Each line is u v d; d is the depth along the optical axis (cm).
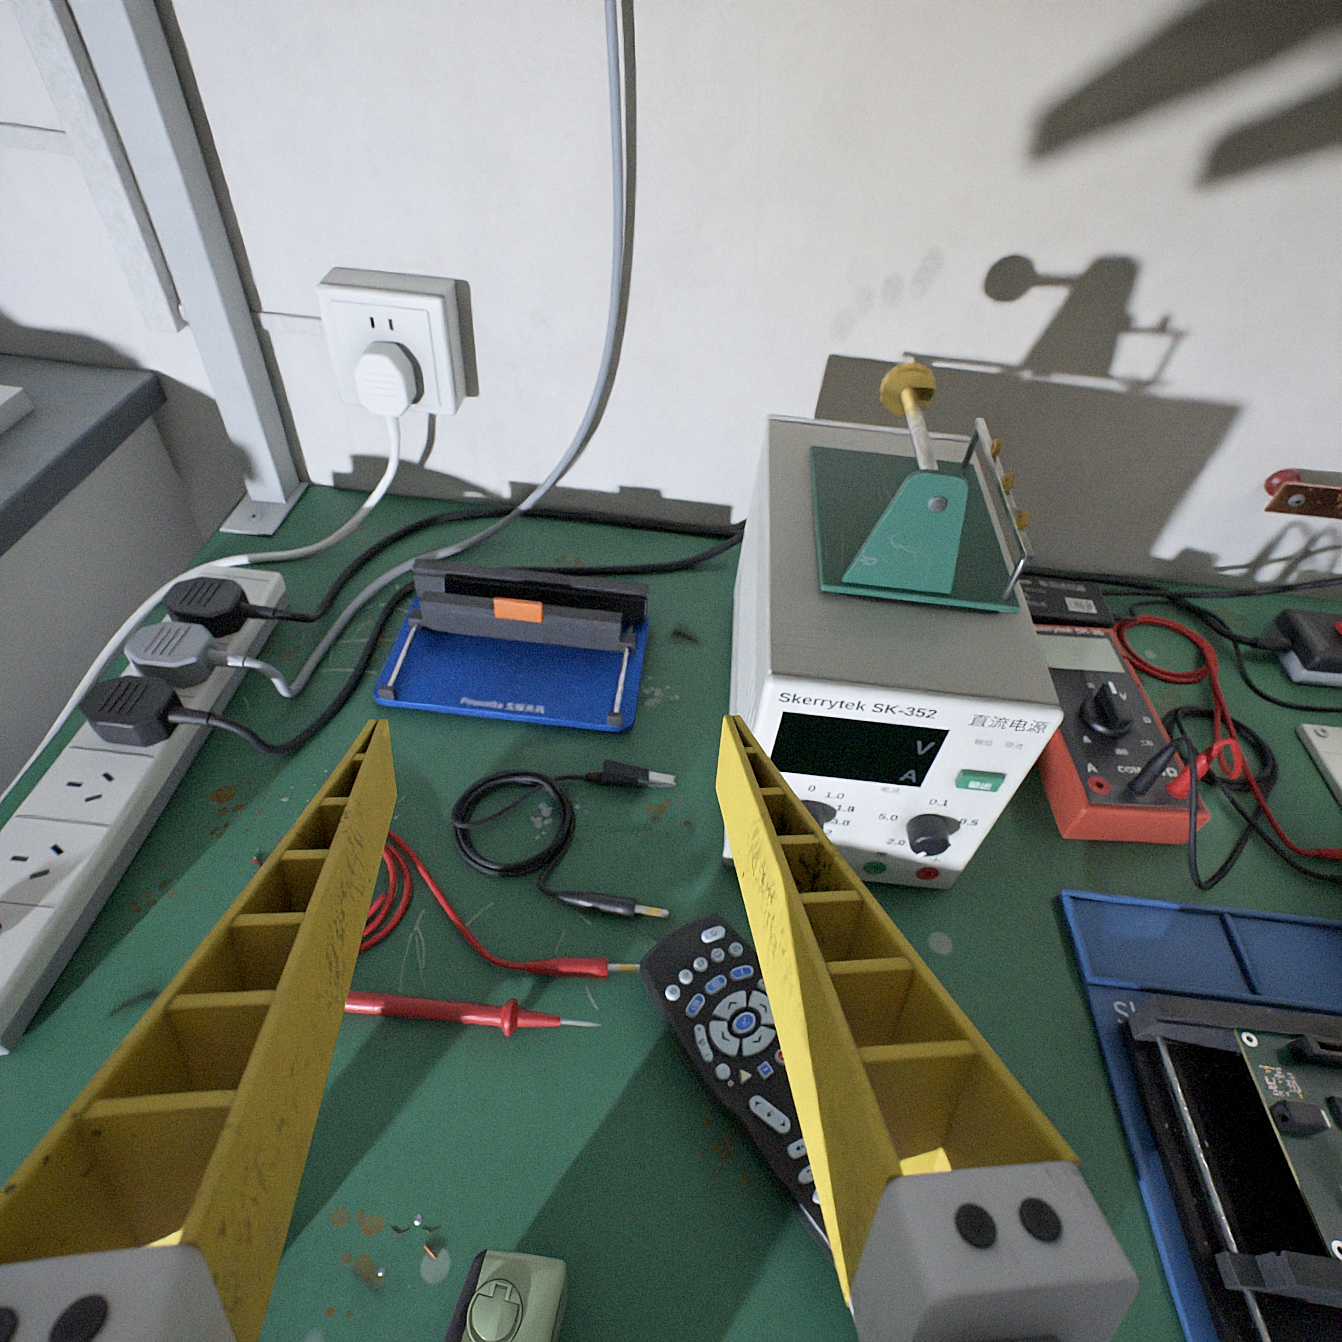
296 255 55.3
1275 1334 32.3
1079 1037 40.8
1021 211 49.5
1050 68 44.5
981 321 54.4
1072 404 58.0
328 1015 13.2
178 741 46.4
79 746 45.1
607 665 55.3
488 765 49.9
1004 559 40.6
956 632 37.7
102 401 58.7
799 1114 13.0
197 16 46.4
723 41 44.9
